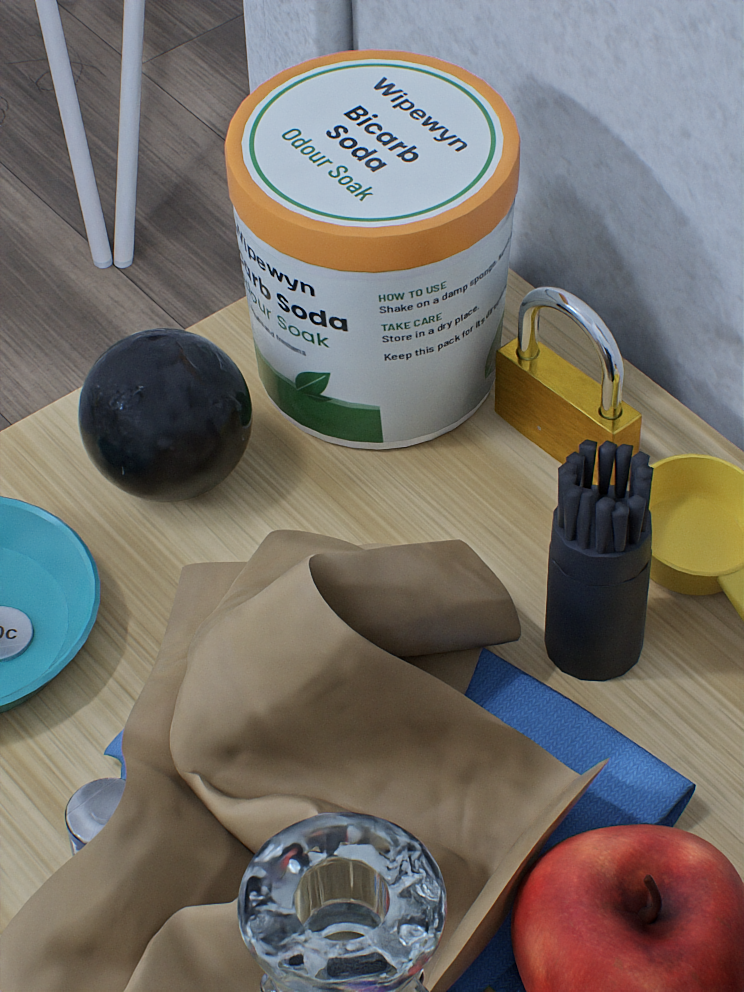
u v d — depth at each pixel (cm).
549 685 82.1
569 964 68.6
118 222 213.1
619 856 69.9
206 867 73.9
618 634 80.5
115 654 83.4
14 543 86.0
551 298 84.6
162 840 72.9
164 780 74.8
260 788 75.9
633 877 70.0
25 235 218.7
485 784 77.4
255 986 72.0
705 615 84.0
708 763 79.7
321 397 87.8
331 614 72.8
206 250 216.8
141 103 231.1
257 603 74.3
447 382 87.7
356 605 75.5
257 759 75.8
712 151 83.8
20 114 230.4
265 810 72.8
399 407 87.7
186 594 84.8
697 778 79.4
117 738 80.0
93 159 225.7
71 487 88.7
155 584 85.5
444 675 79.9
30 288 213.9
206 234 218.2
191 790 75.9
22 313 211.7
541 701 80.6
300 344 86.2
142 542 86.8
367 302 83.3
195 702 75.1
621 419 85.7
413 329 84.6
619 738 79.2
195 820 74.5
